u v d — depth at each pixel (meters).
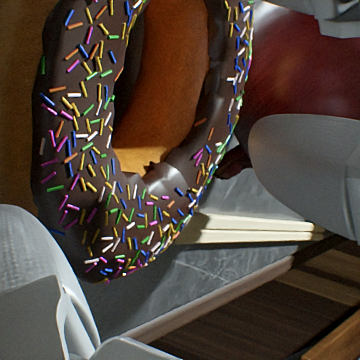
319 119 0.204
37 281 0.143
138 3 0.205
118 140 0.257
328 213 0.201
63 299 0.141
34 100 0.191
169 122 0.256
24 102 0.193
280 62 0.297
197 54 0.254
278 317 2.549
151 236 0.237
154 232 0.239
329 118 0.203
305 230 0.483
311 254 0.529
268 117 0.213
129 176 0.228
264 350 2.276
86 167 0.203
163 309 0.351
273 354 2.263
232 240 0.385
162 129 0.256
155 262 0.332
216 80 0.255
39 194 0.199
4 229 0.158
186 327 2.313
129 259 0.230
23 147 0.197
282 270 0.485
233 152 0.346
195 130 0.256
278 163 0.205
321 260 3.161
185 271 0.360
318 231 0.512
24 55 0.192
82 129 0.200
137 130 0.257
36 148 0.195
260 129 0.211
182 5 0.244
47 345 0.133
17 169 0.199
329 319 2.638
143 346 0.132
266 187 0.216
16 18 0.191
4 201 0.205
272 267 0.468
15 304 0.141
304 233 0.484
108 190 0.212
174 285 0.354
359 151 0.191
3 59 0.192
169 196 0.247
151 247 0.239
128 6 0.201
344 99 0.291
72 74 0.193
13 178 0.200
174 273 0.350
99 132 0.206
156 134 0.255
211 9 0.245
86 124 0.201
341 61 0.292
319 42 0.294
